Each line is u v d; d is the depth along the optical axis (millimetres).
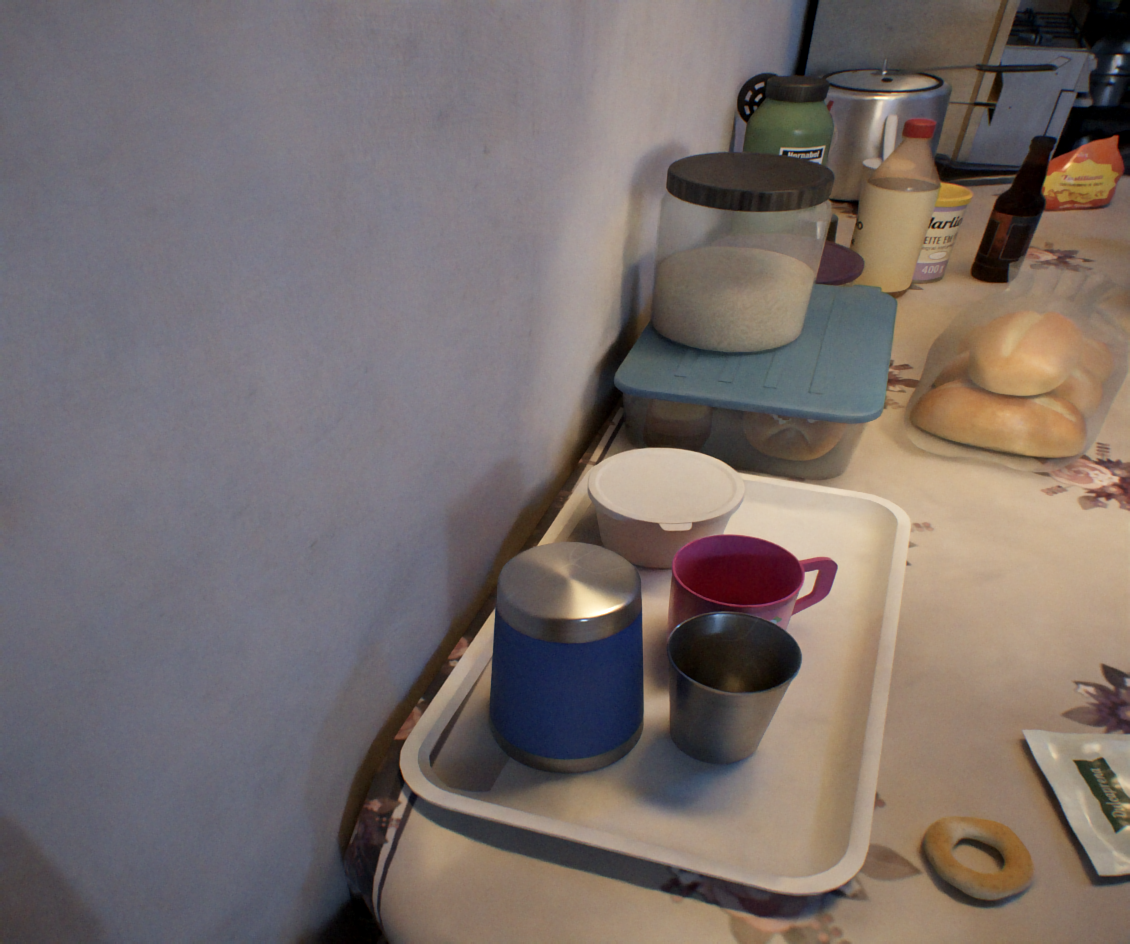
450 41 472
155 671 374
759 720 573
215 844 455
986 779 610
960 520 851
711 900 537
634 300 1013
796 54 1767
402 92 440
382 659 597
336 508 485
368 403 489
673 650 587
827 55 1754
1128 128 3917
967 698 670
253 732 462
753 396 848
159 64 295
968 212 1606
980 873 540
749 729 578
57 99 263
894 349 1149
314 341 424
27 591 299
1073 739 625
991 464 931
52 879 347
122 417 320
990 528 841
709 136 1173
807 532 829
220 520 390
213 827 449
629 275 962
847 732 633
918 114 1526
